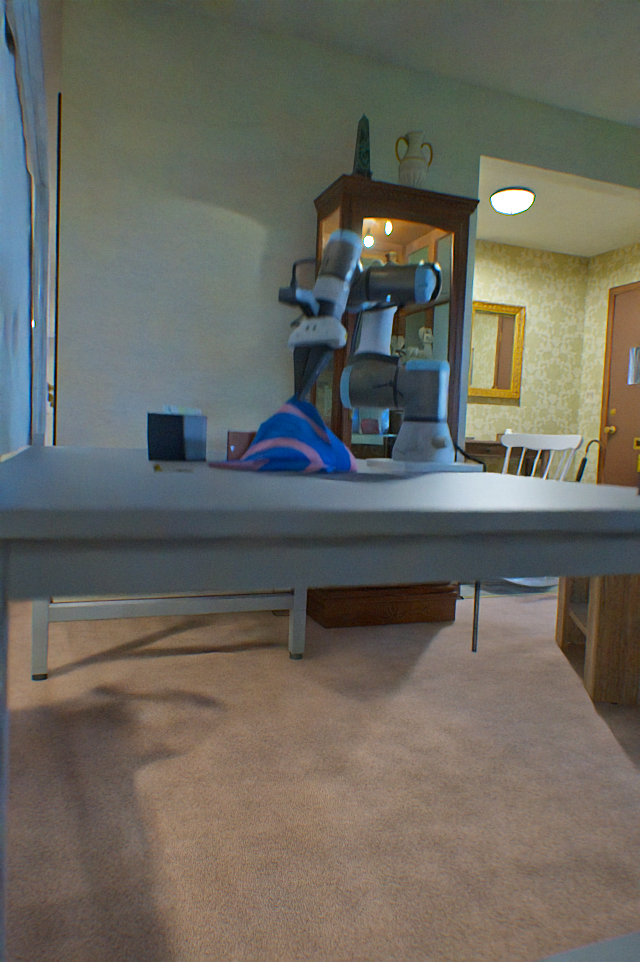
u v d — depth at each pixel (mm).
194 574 518
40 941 1014
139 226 2704
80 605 2082
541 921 1100
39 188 1969
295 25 2786
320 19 2740
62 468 929
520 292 5743
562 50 2886
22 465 961
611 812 1439
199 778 1508
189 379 2816
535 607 3247
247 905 1108
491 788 1517
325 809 1403
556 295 5875
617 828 1379
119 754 1605
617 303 5650
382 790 1489
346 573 563
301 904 1116
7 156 1253
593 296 5906
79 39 2580
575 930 1083
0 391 1076
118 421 2728
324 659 2354
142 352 2742
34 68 1325
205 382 2840
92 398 2687
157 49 2681
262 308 2904
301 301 1128
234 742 1691
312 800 1436
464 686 2148
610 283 5725
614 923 1103
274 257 2907
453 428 2889
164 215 2735
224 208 2818
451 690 2109
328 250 1205
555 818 1406
